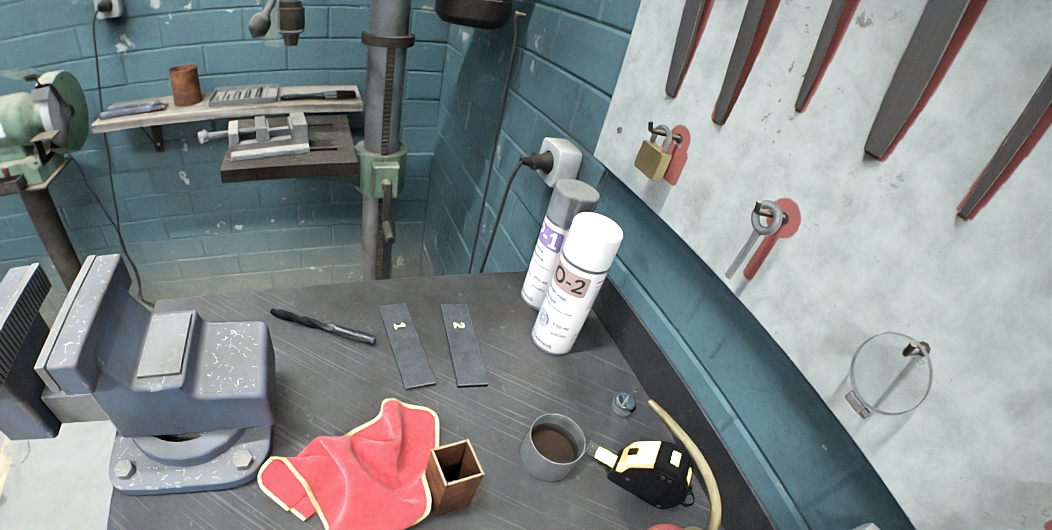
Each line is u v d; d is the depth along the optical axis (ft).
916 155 0.671
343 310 2.056
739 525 1.360
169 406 1.230
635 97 1.616
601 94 1.988
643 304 1.914
